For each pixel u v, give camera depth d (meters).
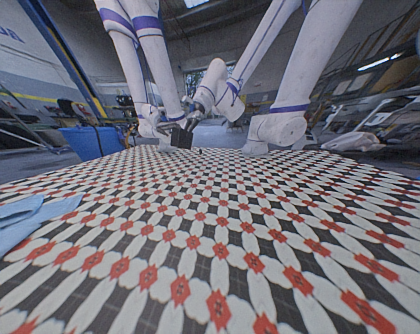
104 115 4.077
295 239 0.300
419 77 4.814
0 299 0.259
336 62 6.623
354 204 0.409
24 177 2.176
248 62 0.525
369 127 2.487
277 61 6.970
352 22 6.109
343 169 0.615
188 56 7.899
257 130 0.712
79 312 0.223
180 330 0.194
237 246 0.283
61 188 0.556
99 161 0.851
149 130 0.725
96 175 0.654
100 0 0.525
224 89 0.461
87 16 6.542
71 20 6.262
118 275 0.252
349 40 6.302
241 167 0.673
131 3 0.508
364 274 0.257
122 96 6.278
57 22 5.884
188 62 7.691
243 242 0.291
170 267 0.253
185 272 0.245
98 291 0.238
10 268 0.298
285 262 0.259
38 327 0.221
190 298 0.216
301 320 0.203
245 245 0.285
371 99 2.579
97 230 0.346
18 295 0.257
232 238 0.299
